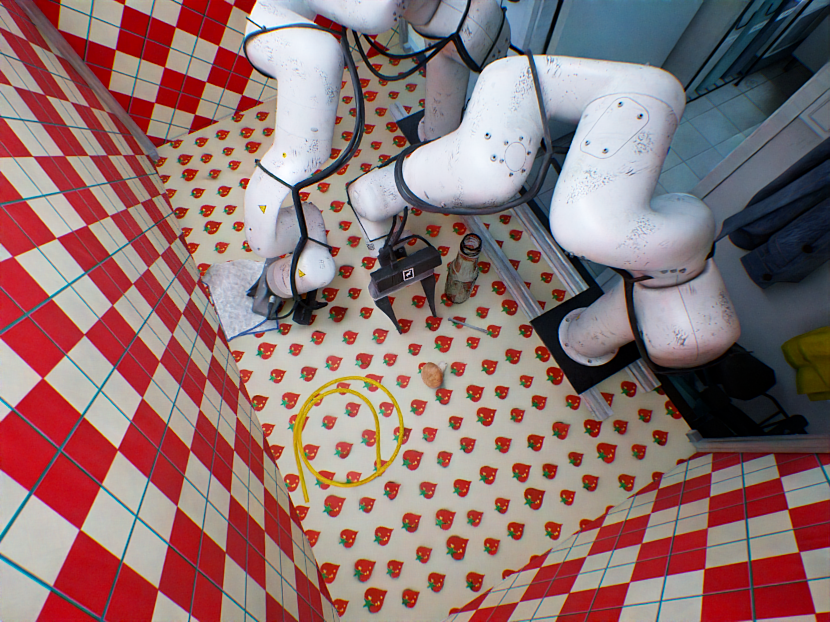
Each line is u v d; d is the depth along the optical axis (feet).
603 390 2.747
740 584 1.350
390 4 1.638
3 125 1.546
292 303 2.986
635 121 1.094
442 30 2.081
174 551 1.288
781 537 1.452
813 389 3.181
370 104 3.576
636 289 1.573
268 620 1.616
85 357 1.338
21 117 1.703
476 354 2.841
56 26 2.476
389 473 2.601
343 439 2.673
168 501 1.383
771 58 7.156
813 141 2.776
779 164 3.023
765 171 3.130
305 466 2.623
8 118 1.604
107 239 1.905
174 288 2.424
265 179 1.907
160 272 2.337
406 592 2.390
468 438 2.662
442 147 1.368
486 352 2.844
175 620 1.151
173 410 1.713
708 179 3.547
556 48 4.963
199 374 2.154
